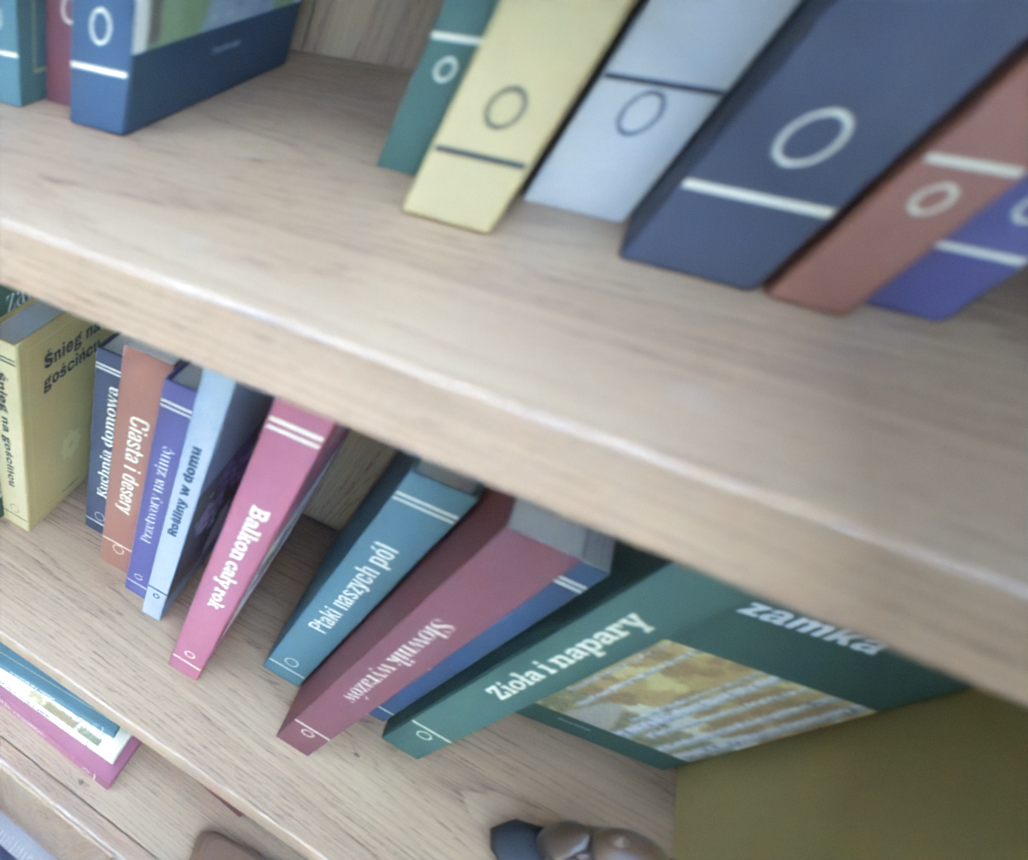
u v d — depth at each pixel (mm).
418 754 353
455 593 206
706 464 98
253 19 223
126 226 152
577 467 108
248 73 241
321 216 159
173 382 269
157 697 380
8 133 195
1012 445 104
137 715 371
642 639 217
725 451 101
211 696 381
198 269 138
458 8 151
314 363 126
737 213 130
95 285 148
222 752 358
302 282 135
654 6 134
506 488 119
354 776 351
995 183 109
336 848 326
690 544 106
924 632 94
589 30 121
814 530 94
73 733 631
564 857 287
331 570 308
